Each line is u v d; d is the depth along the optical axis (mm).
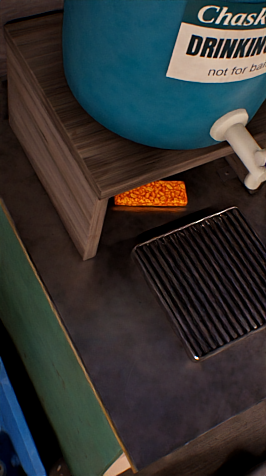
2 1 768
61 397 1148
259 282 852
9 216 871
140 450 726
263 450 1651
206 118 658
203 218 891
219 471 1602
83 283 827
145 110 649
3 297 1396
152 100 633
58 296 811
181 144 699
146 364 783
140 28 561
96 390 762
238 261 864
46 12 821
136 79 615
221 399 777
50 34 782
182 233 890
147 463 720
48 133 772
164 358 792
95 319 803
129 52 591
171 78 600
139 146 712
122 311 816
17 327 1363
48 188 870
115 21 572
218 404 772
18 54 762
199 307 815
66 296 813
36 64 751
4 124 945
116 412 745
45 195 890
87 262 845
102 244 864
